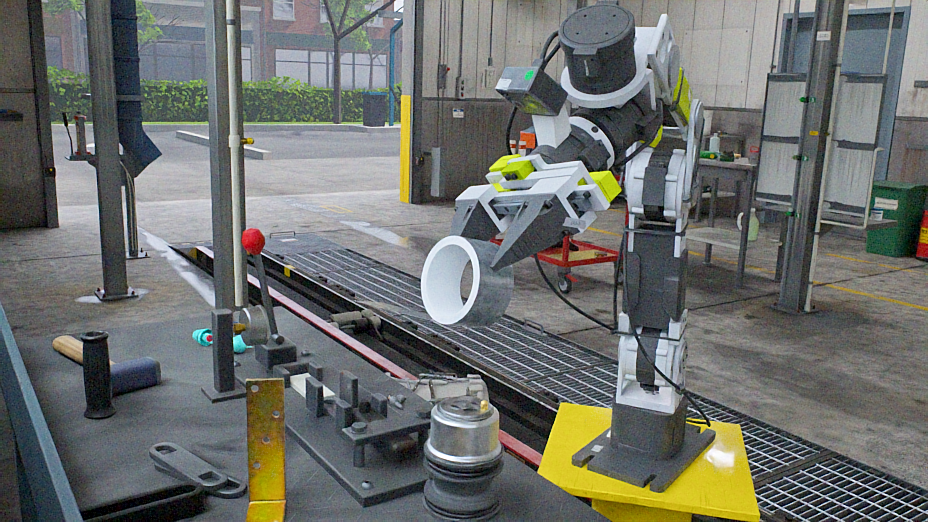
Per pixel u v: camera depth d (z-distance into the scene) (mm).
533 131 6923
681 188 930
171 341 1432
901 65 7288
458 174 9562
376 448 1010
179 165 12321
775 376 3969
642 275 1000
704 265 6453
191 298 5012
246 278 3040
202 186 10078
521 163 673
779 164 5274
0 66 6754
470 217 703
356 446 936
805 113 5018
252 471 879
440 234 7404
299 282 5332
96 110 4720
